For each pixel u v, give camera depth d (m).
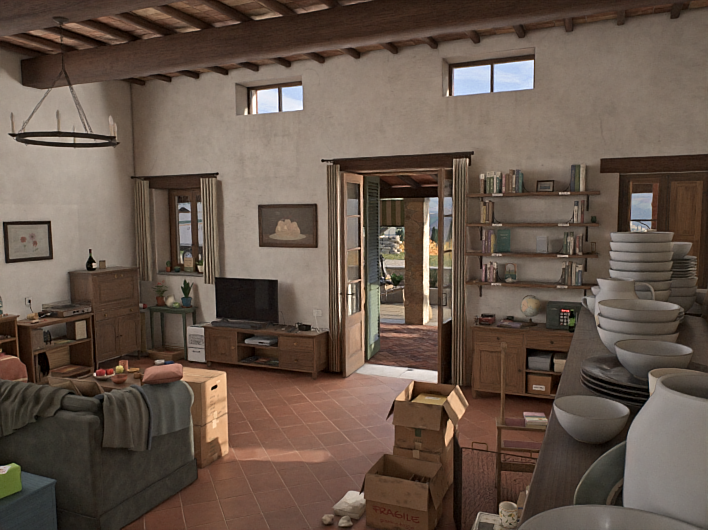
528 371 6.054
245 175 7.767
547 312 6.031
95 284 7.427
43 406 3.672
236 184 7.838
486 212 6.306
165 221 8.657
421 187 10.308
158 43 6.009
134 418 3.775
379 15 5.028
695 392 0.477
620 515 0.421
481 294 6.629
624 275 1.488
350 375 7.272
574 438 0.770
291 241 7.567
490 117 6.411
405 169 6.938
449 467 4.279
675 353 0.940
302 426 5.551
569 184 6.005
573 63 6.023
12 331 6.530
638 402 0.859
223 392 4.878
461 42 6.463
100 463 3.584
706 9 5.514
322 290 7.458
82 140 7.678
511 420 3.970
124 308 7.887
